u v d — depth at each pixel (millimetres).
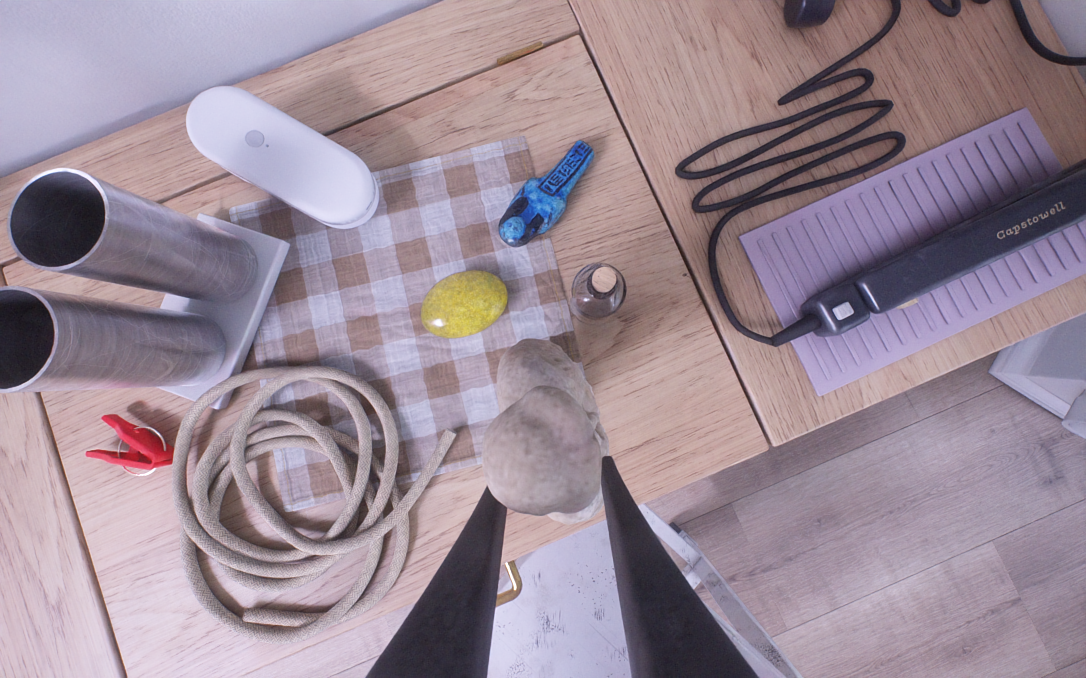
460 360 378
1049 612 1064
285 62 420
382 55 406
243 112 336
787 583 1079
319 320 383
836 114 389
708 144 393
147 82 385
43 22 315
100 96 380
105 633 363
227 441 365
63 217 279
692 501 1100
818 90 396
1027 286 375
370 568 355
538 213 366
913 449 1103
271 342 382
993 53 397
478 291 358
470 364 378
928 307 374
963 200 382
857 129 386
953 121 392
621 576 109
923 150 390
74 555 369
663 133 395
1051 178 368
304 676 1076
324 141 347
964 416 1109
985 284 374
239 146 336
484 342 379
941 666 1057
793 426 370
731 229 386
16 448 378
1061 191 311
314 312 383
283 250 380
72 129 398
